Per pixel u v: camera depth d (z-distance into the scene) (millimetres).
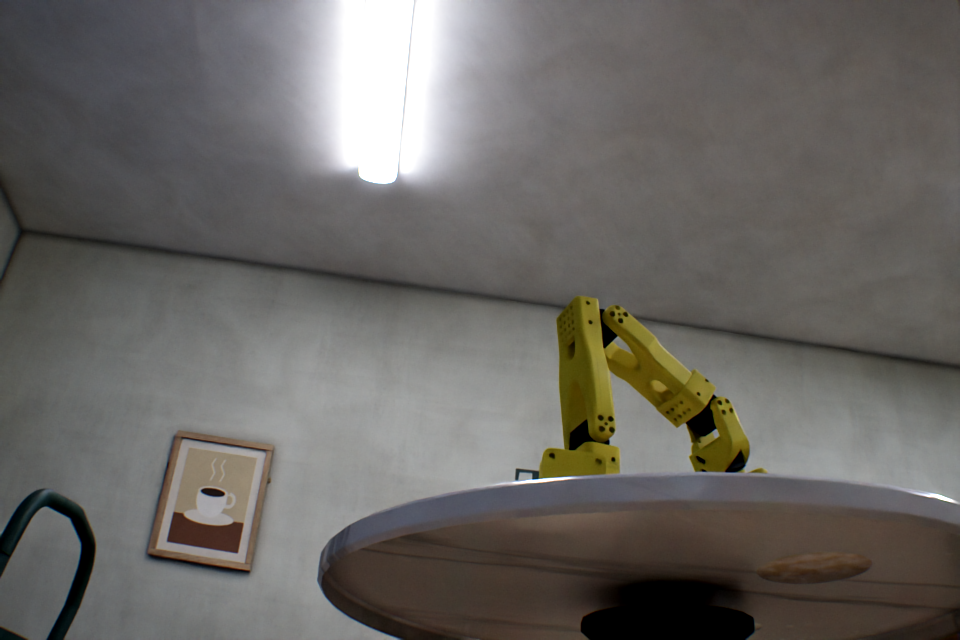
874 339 4131
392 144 3142
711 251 3636
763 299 3912
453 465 3623
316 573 3302
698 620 643
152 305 3788
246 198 3564
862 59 2661
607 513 538
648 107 2957
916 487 3890
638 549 600
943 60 2613
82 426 3446
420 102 3025
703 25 2625
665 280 3848
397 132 3106
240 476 3442
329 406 3675
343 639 3186
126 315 3742
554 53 2784
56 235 3891
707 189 3298
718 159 3148
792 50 2668
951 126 2861
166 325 3748
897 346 4170
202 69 2938
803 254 3595
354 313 3926
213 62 2907
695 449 828
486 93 2965
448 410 3750
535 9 2634
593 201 3421
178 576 3204
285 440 3565
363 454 3588
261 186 3489
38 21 2752
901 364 4249
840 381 4135
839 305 3901
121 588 3139
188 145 3294
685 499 460
